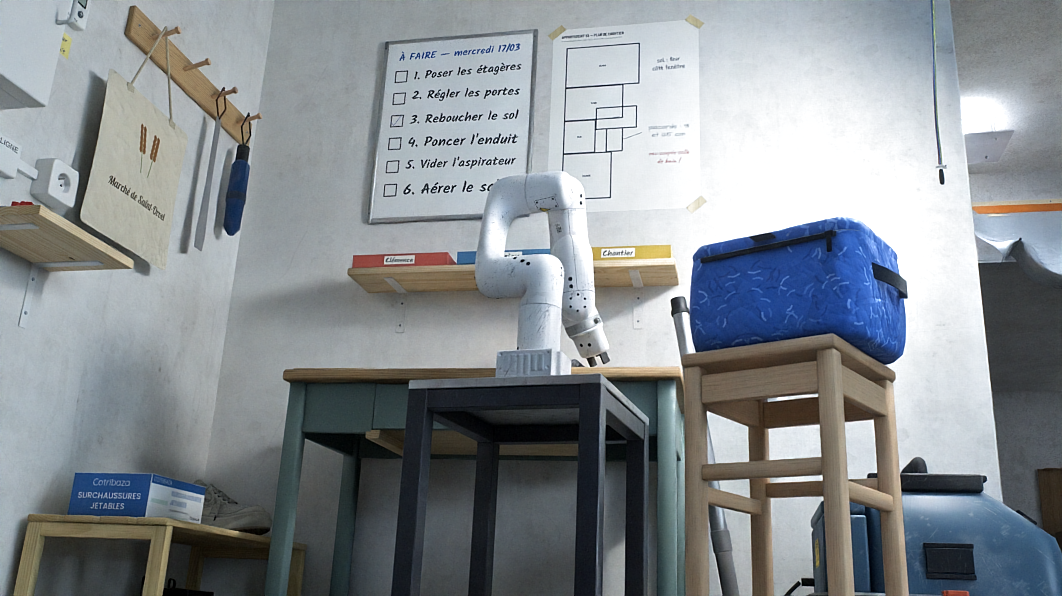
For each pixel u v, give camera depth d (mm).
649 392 1976
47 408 1975
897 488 1529
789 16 2608
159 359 2359
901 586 1478
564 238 1983
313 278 2661
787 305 1498
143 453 2288
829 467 1371
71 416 2045
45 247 1851
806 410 1654
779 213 2440
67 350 2037
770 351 1473
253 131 2846
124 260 1922
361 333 2579
